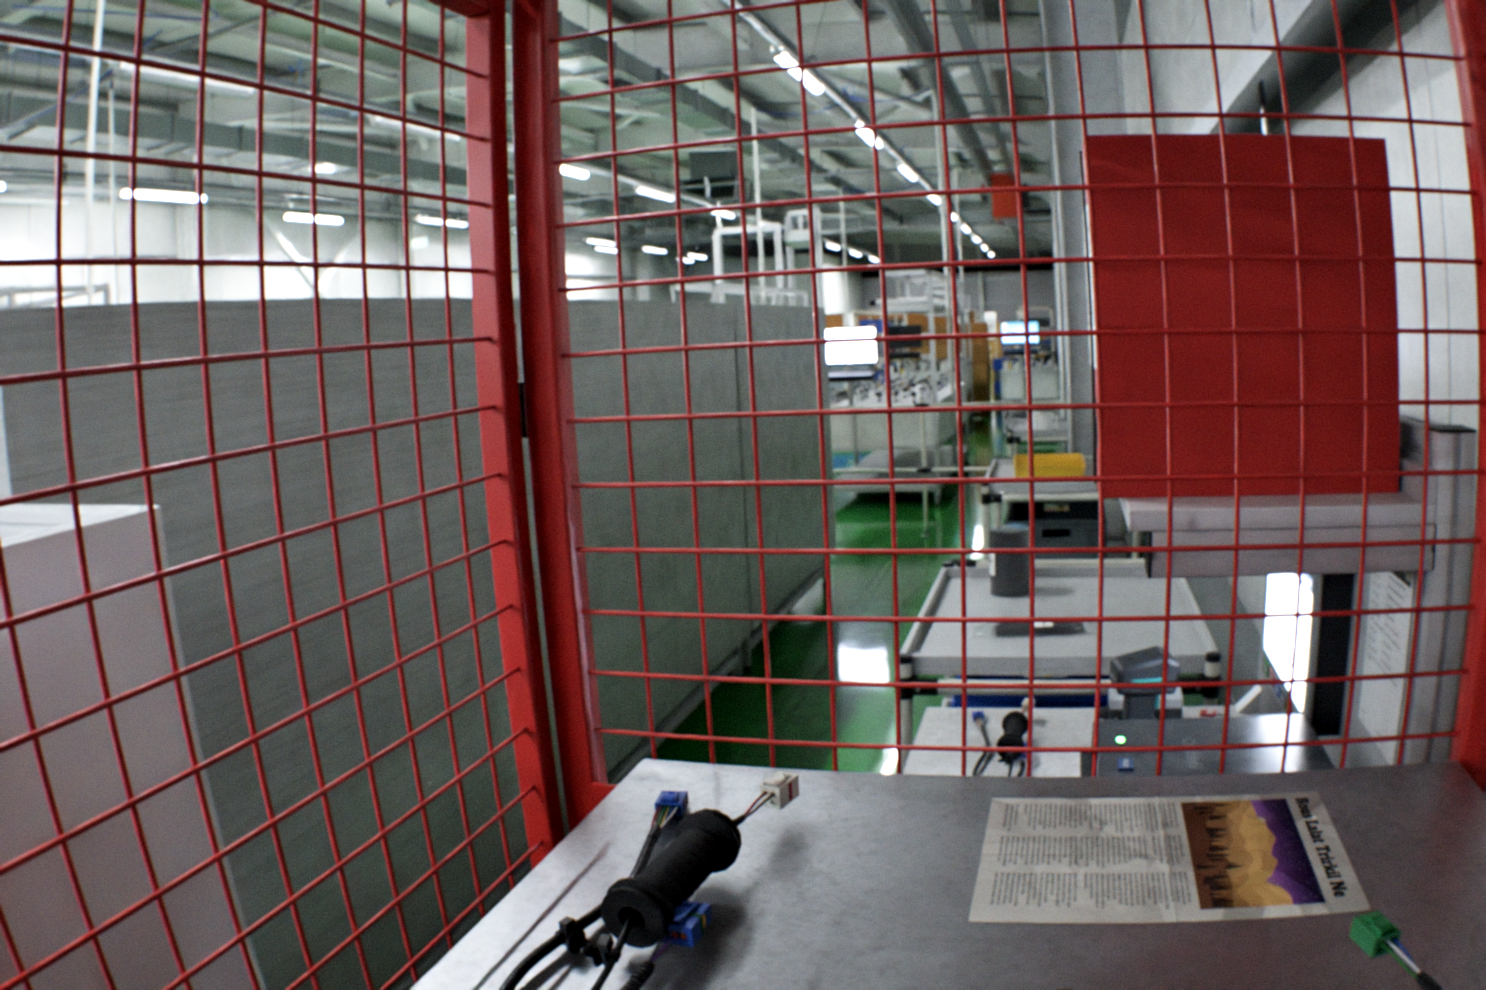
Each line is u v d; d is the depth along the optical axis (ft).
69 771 2.664
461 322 8.295
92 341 4.618
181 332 5.282
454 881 7.838
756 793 2.448
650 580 12.150
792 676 16.046
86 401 4.589
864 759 12.665
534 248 2.604
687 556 13.353
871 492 33.596
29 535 2.686
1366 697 3.248
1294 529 2.633
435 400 7.932
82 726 2.746
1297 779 2.194
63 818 2.607
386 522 7.282
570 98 2.563
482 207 2.528
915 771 4.837
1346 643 3.540
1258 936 1.594
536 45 2.529
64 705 2.680
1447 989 1.290
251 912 5.530
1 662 2.445
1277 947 1.546
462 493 2.459
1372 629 3.220
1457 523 2.500
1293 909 1.654
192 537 5.373
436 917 7.530
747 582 15.818
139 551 3.066
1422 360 4.285
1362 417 2.710
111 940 2.706
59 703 2.661
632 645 11.593
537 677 2.708
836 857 2.101
